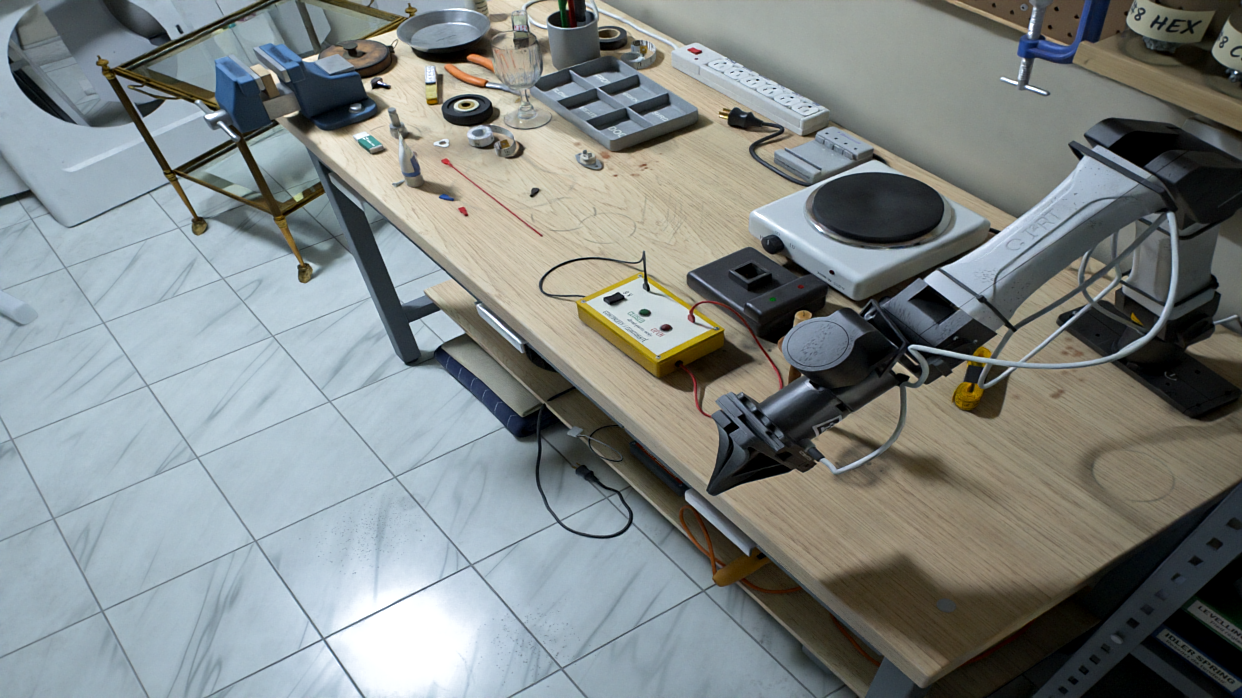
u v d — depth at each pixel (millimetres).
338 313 2557
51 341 2548
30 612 2000
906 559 997
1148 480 1045
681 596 1939
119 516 2152
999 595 964
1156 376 1129
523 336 1293
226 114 1549
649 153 1502
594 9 1741
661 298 1223
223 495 2176
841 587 980
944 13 1262
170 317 2585
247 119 1545
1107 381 1141
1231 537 769
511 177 1481
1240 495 737
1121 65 958
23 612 2001
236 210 2887
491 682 1839
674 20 1727
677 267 1320
